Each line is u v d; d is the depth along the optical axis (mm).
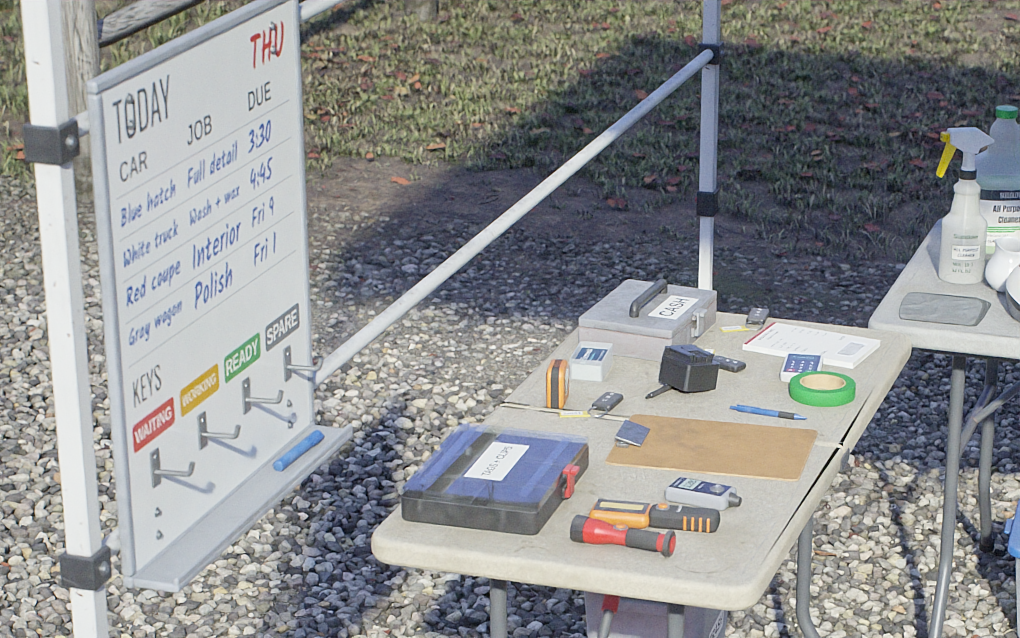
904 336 4914
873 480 6249
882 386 4685
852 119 9329
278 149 3640
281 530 5884
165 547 3457
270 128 3605
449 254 7768
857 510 6089
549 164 8737
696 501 4135
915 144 9061
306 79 9611
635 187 8537
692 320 4822
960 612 5610
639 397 4582
